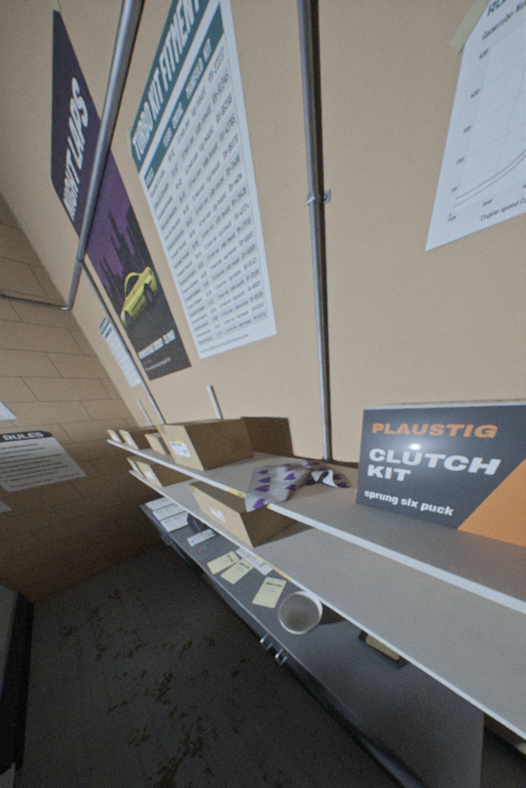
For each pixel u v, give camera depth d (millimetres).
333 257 387
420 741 486
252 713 1040
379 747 566
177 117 425
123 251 755
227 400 837
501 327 307
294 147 343
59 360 1467
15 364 1342
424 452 262
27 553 1641
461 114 243
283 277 460
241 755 918
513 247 267
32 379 1408
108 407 1729
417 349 380
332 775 855
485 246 279
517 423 197
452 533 283
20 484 1507
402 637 403
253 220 437
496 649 375
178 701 1099
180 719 1035
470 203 269
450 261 304
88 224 782
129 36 395
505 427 204
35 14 499
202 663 1255
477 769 446
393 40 245
